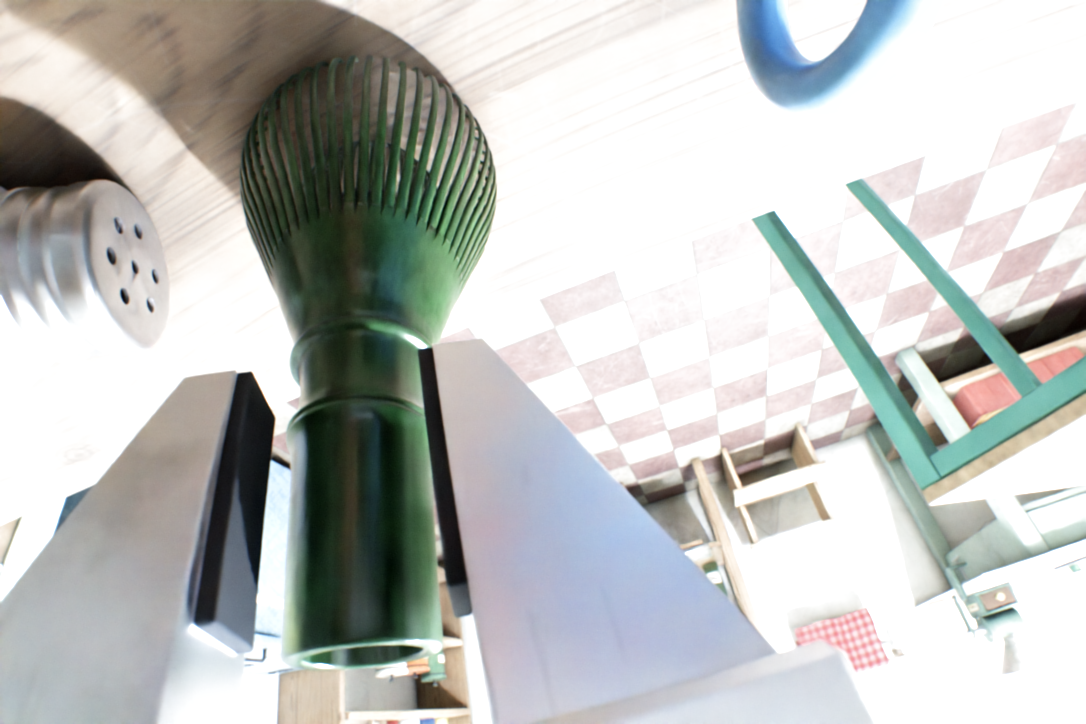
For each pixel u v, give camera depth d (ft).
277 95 0.336
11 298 0.292
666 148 0.433
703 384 5.785
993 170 3.796
